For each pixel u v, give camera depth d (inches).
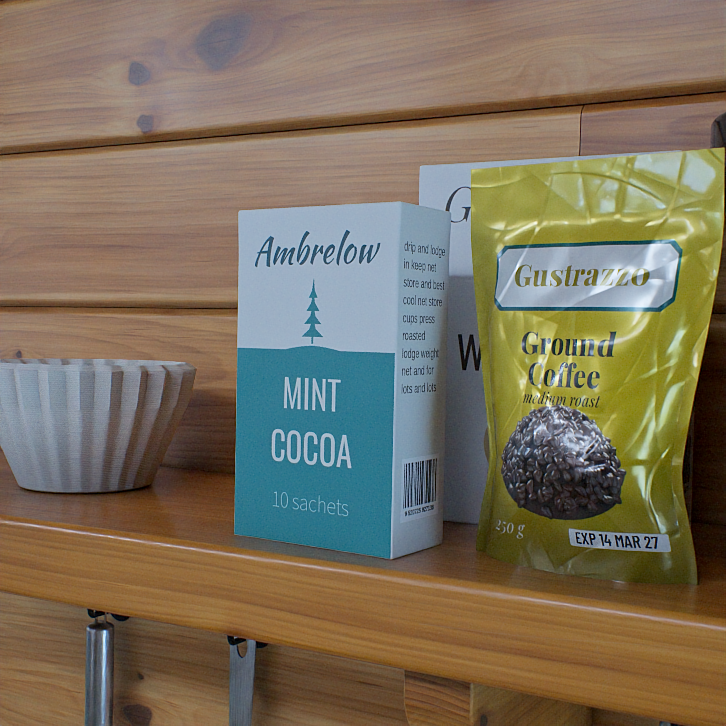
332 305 20.83
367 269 20.38
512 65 27.34
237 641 29.65
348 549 20.76
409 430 20.51
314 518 21.18
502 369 20.15
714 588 18.55
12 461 27.55
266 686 30.52
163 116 32.92
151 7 33.07
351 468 20.66
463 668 18.61
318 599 20.03
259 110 31.18
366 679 28.91
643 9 25.70
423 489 21.04
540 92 26.99
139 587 22.17
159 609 21.92
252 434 22.00
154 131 33.12
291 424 21.43
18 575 23.88
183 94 32.53
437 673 18.88
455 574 19.14
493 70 27.59
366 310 20.41
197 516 24.44
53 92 35.14
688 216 18.69
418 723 20.21
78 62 34.58
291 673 30.10
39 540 23.54
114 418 26.72
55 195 35.23
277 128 31.06
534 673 17.97
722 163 18.25
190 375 28.51
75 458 26.82
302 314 21.23
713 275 18.50
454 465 24.37
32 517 23.94
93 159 34.39
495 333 20.38
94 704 32.08
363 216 20.39
